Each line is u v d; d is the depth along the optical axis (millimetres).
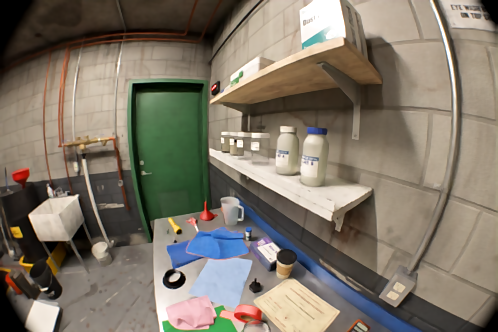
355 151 450
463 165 160
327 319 379
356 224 457
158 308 385
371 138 395
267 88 583
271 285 570
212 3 1013
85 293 698
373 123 382
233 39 1144
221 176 1675
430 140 238
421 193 269
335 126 504
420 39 179
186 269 619
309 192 331
